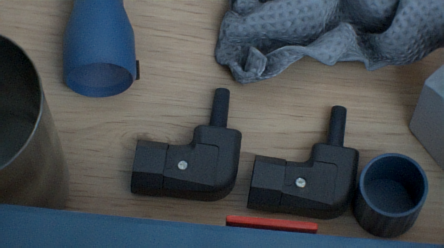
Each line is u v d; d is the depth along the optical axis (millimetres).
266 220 424
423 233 572
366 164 591
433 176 587
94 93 606
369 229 568
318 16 588
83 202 581
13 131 597
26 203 526
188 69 618
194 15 634
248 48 612
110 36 581
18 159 486
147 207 580
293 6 587
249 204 569
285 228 424
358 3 594
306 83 614
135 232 413
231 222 424
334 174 568
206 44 625
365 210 552
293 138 598
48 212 417
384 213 542
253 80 607
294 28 590
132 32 598
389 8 587
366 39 601
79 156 594
